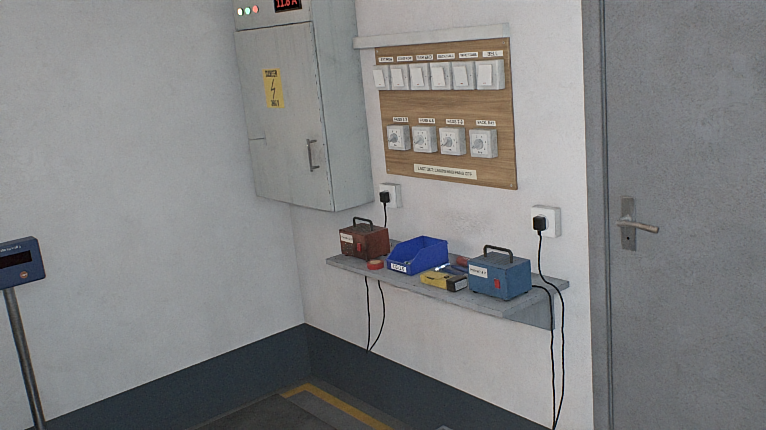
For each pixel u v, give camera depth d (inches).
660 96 71.00
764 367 69.16
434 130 95.53
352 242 100.34
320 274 127.47
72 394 109.65
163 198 114.98
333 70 102.42
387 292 113.29
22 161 101.11
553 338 88.87
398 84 97.09
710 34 65.90
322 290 128.19
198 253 120.07
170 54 112.76
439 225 100.28
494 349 97.46
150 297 115.67
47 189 103.69
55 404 108.22
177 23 112.86
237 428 120.92
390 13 98.09
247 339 128.23
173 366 119.74
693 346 74.47
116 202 110.27
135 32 108.88
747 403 71.34
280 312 132.00
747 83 64.39
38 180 102.76
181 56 113.94
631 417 82.60
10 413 104.29
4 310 102.05
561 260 85.11
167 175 114.93
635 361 80.42
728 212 68.41
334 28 101.63
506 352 95.80
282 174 113.72
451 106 92.56
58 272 106.10
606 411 84.55
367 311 118.79
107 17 106.01
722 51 65.43
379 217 110.45
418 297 107.56
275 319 131.50
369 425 118.15
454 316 102.25
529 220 87.50
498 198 90.58
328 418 121.58
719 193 68.66
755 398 70.58
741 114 65.41
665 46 69.44
